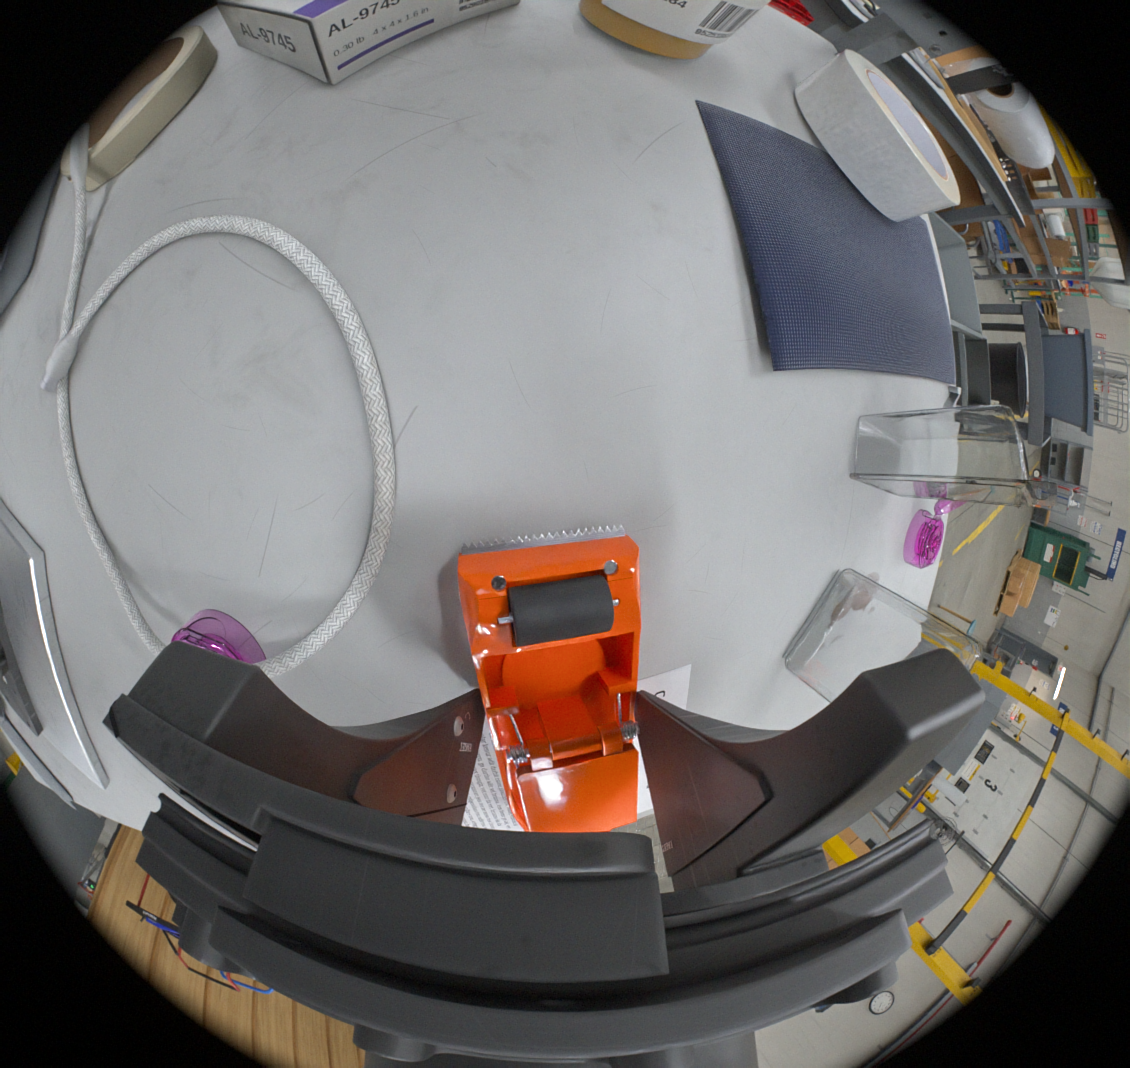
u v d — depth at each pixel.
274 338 0.086
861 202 0.121
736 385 0.131
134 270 0.053
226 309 0.076
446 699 0.134
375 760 0.052
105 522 0.073
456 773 0.091
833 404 0.148
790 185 0.109
